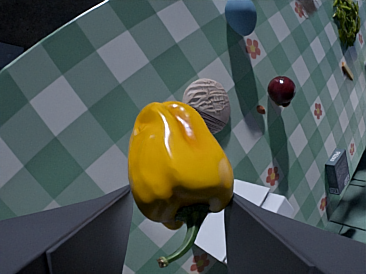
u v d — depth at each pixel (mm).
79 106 333
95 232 60
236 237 84
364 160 1960
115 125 360
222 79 454
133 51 368
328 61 651
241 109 479
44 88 306
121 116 364
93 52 338
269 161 526
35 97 300
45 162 311
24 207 295
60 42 312
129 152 92
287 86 463
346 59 719
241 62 476
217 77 448
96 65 341
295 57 565
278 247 52
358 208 1647
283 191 557
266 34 511
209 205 90
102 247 65
